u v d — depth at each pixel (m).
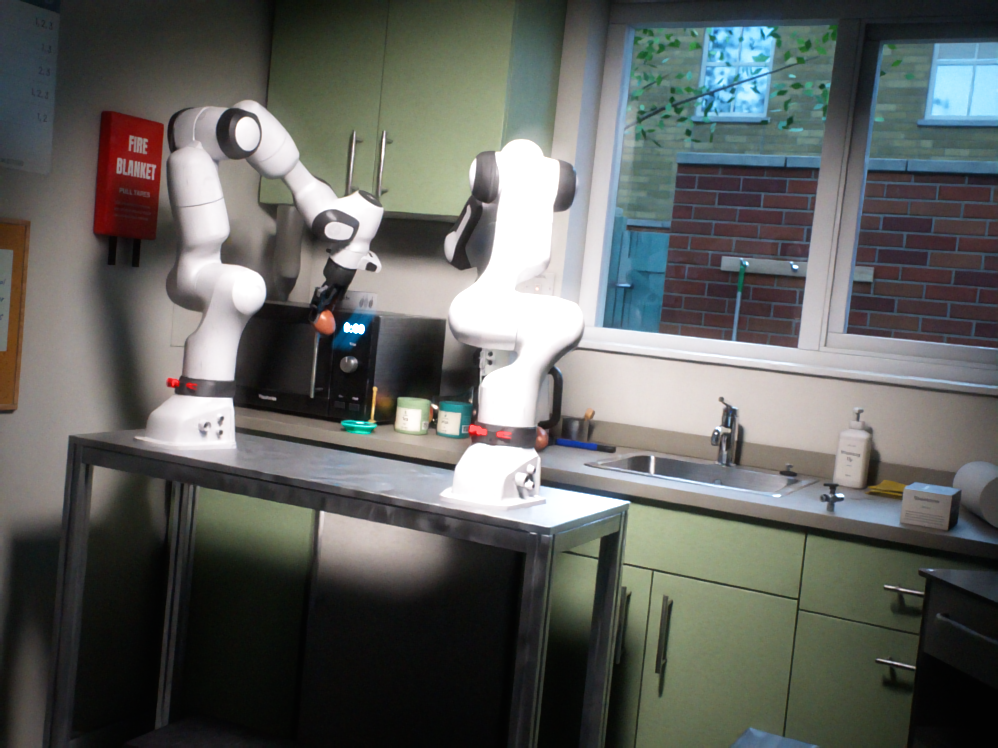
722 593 2.594
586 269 3.483
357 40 3.299
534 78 3.232
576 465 2.827
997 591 2.021
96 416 3.033
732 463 3.065
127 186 2.978
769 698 2.554
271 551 3.129
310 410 3.210
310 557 3.092
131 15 2.981
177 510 2.917
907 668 2.387
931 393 2.948
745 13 3.265
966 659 2.032
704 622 2.613
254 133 2.553
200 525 3.232
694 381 3.212
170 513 3.278
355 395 3.145
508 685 2.870
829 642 2.496
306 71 3.376
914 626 2.422
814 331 3.197
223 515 3.197
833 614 2.491
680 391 3.229
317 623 3.063
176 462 2.467
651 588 2.674
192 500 2.927
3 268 2.717
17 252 2.745
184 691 3.266
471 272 3.506
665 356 3.228
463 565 2.871
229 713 3.199
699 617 2.618
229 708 3.199
